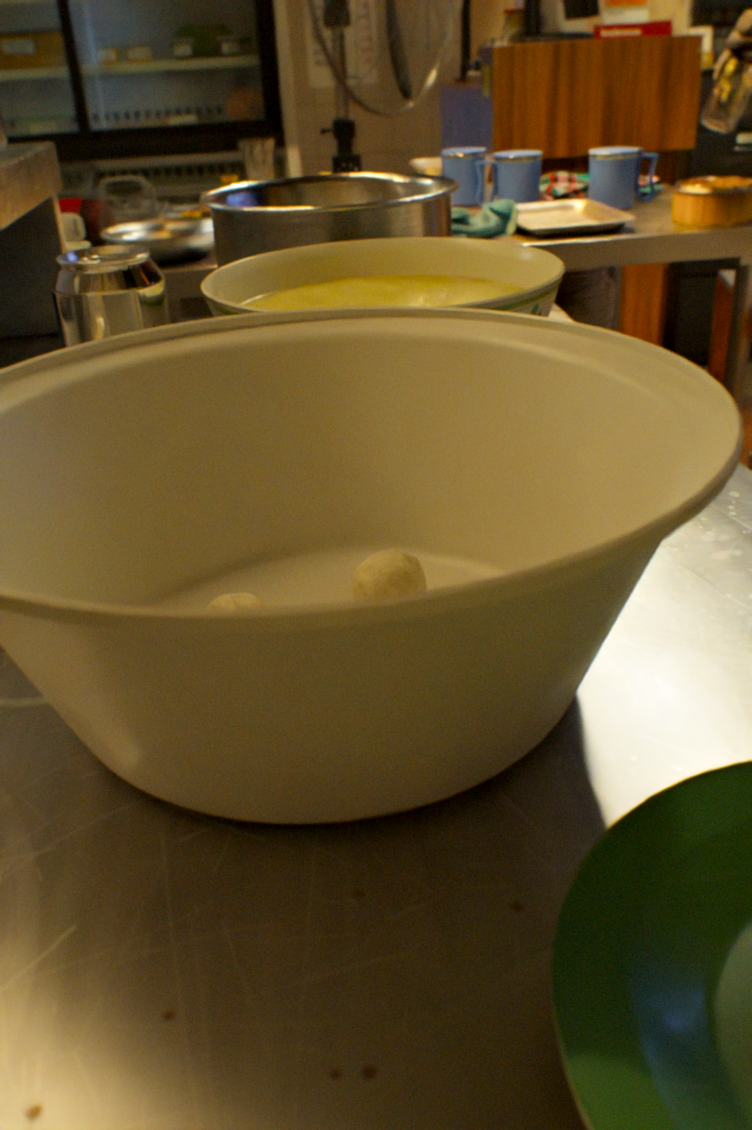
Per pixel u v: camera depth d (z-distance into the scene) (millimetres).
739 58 1747
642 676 396
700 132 3336
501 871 308
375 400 489
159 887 309
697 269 3527
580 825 324
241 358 484
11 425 413
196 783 312
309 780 302
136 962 284
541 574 242
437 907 296
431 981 273
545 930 287
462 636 262
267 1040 260
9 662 430
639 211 1830
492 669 281
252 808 317
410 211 763
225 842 325
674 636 421
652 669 400
